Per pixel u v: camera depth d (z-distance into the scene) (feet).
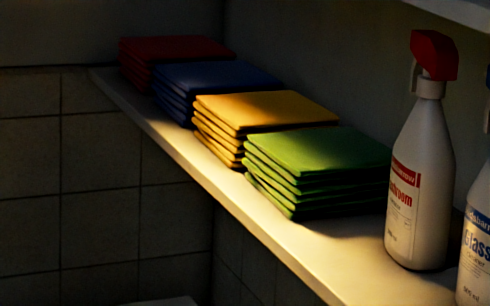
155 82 5.575
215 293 7.019
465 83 4.422
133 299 6.825
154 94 5.793
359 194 4.355
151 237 6.775
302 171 4.186
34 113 6.180
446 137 3.820
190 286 7.012
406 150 3.853
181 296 6.998
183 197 6.815
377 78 5.042
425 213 3.816
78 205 6.468
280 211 4.329
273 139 4.552
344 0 5.277
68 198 6.423
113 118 6.436
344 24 5.291
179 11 6.478
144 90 5.754
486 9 2.811
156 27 6.430
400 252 3.904
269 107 4.995
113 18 6.280
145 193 6.673
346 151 4.464
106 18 6.258
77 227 6.502
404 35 4.812
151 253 6.804
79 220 6.496
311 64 5.629
